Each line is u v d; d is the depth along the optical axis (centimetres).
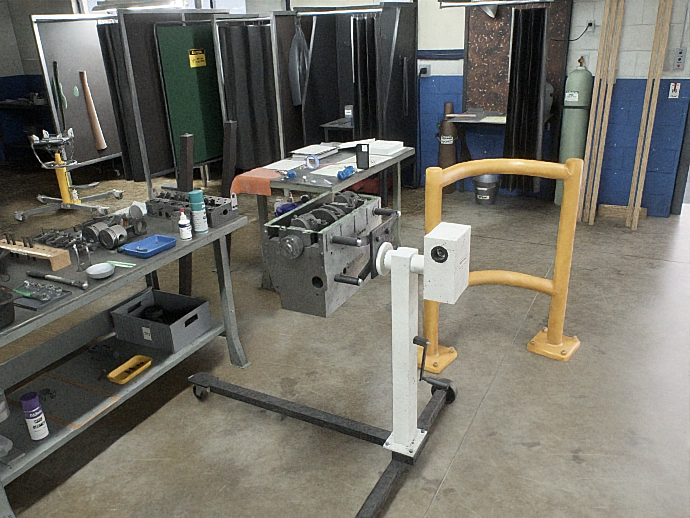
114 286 231.4
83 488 241.5
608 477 235.2
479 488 232.5
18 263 251.4
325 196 238.2
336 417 256.6
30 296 215.9
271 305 392.1
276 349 338.6
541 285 316.5
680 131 494.8
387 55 612.3
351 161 408.3
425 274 198.6
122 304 316.4
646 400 280.4
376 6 598.0
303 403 289.4
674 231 490.4
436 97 608.9
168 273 450.9
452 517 219.6
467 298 389.8
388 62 614.5
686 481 231.5
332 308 210.1
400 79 574.9
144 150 600.3
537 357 319.4
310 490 235.3
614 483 232.0
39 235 273.1
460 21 581.9
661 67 464.6
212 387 283.3
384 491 220.5
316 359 326.8
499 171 305.3
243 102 626.7
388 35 604.3
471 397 288.3
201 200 272.5
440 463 246.5
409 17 572.7
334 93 644.9
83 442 268.7
